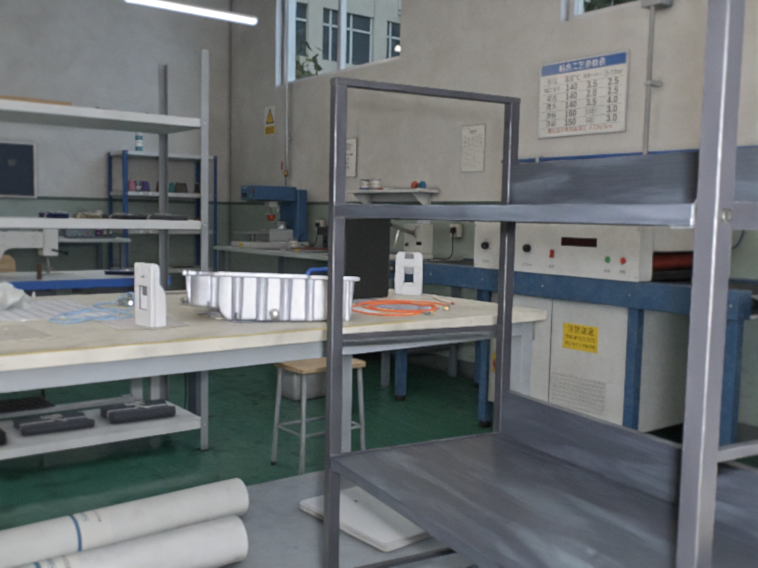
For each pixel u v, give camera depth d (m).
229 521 2.013
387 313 1.968
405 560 1.144
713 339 0.535
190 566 1.912
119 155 7.205
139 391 4.387
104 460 3.477
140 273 1.653
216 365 1.556
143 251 7.607
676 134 4.134
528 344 2.107
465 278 4.192
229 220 8.130
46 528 1.969
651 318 3.546
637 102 4.310
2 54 6.717
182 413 3.761
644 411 3.574
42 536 1.949
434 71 5.591
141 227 3.393
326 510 1.078
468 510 0.880
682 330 3.706
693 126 4.058
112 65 7.281
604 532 0.826
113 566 1.802
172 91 7.648
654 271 3.518
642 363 3.533
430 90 1.088
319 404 4.584
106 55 7.241
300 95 6.983
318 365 3.334
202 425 3.639
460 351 5.491
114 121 3.372
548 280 3.747
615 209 0.604
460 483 0.968
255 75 7.600
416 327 1.830
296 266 7.145
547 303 3.809
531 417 1.133
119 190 7.418
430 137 5.651
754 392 3.859
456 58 5.411
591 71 4.525
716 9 0.521
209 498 2.242
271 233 6.714
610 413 3.547
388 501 0.926
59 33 6.979
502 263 1.183
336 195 1.035
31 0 6.819
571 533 0.821
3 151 6.765
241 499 2.299
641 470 0.956
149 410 3.626
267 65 7.414
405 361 4.706
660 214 0.566
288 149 7.176
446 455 1.081
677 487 0.909
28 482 3.178
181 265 7.854
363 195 6.185
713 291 0.531
